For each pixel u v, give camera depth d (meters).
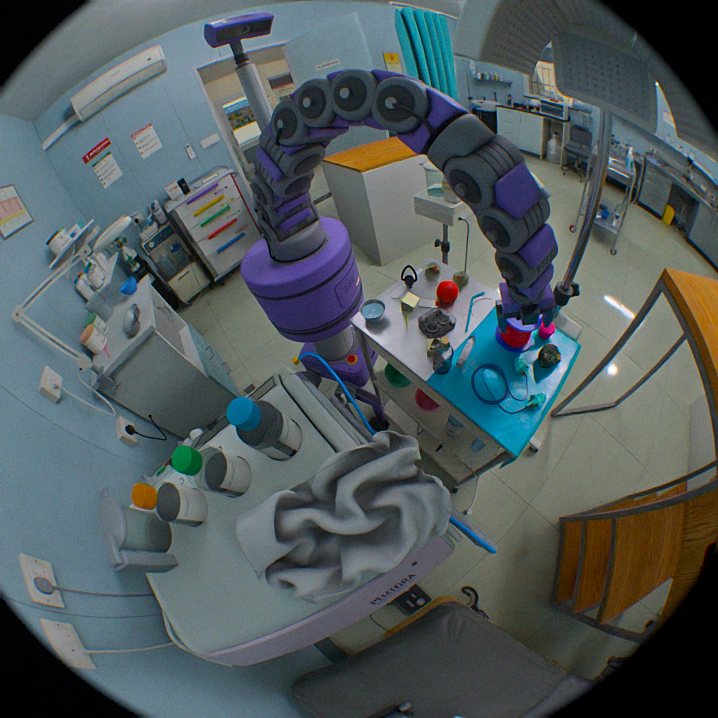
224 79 3.562
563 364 0.458
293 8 1.097
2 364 0.299
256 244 0.807
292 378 0.405
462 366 0.530
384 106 0.232
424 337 0.596
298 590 0.192
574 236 1.737
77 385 0.678
